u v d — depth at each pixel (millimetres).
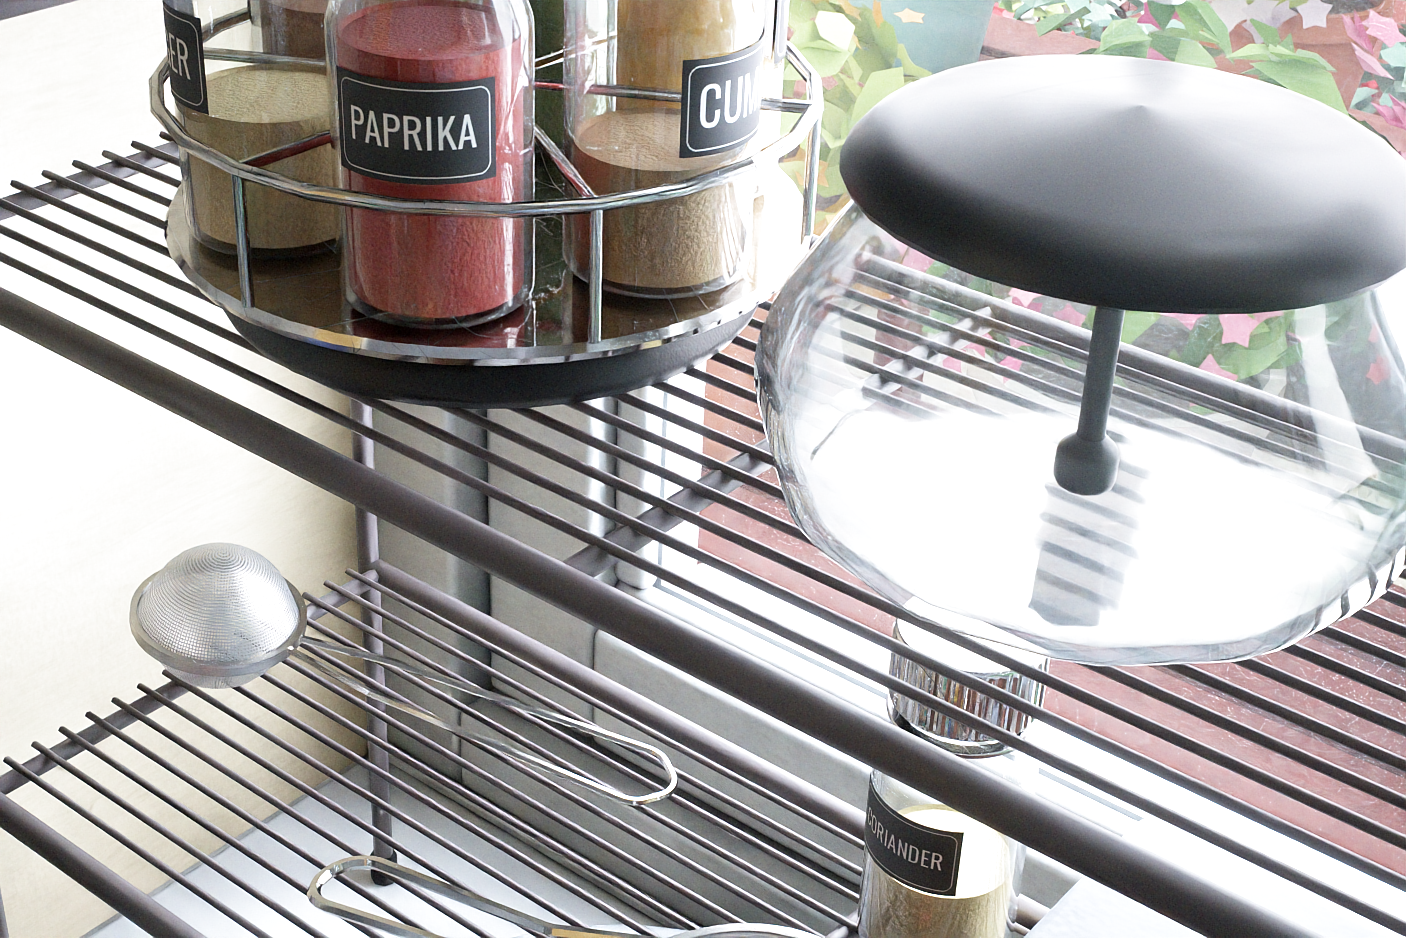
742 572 382
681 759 735
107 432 662
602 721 756
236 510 721
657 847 572
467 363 414
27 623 663
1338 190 336
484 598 777
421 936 519
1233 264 317
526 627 763
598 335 415
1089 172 335
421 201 396
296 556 754
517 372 430
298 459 416
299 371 440
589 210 401
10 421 630
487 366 429
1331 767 339
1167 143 343
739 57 411
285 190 403
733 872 718
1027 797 329
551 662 645
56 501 655
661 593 733
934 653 484
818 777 693
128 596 694
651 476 708
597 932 513
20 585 655
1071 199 328
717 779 727
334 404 742
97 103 614
